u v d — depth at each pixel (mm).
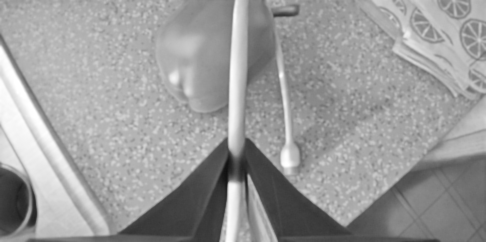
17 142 258
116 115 269
